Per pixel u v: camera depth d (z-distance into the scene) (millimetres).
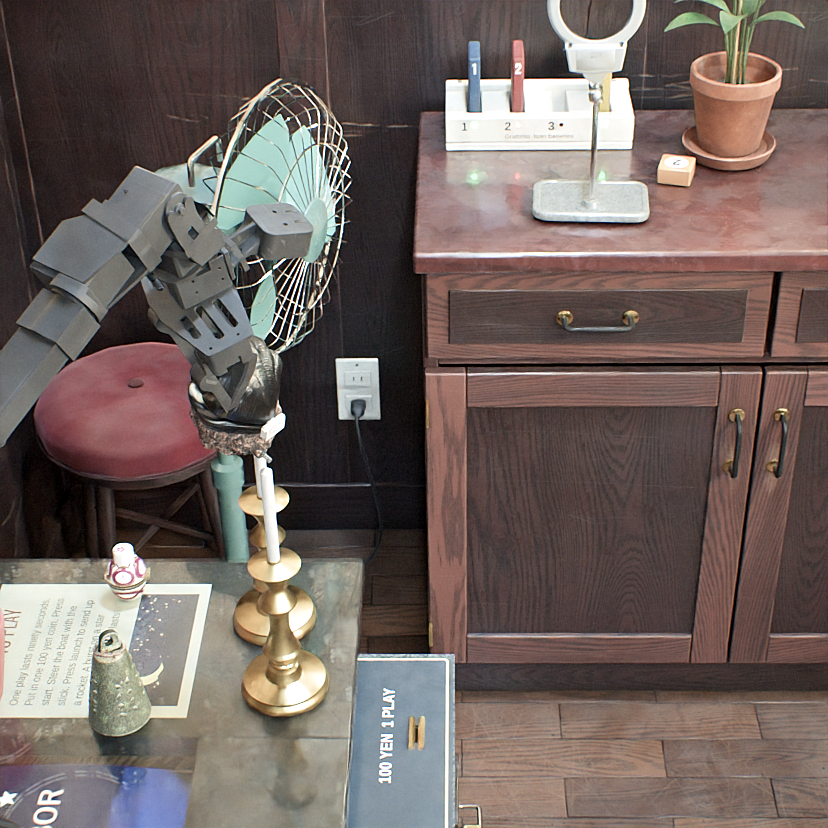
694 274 2007
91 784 1552
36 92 2346
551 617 2355
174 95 2345
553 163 2184
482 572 2307
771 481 2194
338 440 2699
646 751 2368
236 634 1668
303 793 1488
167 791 1547
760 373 2092
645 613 2347
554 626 2365
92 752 1566
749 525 2239
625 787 2312
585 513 2240
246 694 1578
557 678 2458
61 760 1580
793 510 2231
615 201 2058
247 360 1268
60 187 2436
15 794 1543
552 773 2336
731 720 2417
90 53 2310
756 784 2312
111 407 2348
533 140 2209
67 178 2427
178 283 1263
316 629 1673
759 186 2117
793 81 2316
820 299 2021
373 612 2630
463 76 2320
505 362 2112
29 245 2492
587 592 2325
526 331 2057
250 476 2750
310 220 1805
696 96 2134
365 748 1648
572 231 2023
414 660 1753
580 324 2049
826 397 2111
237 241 1285
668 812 2272
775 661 2389
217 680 1613
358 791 1600
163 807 1529
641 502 2227
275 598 1518
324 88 2332
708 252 1975
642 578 2308
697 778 2324
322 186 1939
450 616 2348
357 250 2490
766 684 2458
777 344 2065
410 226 2464
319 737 1549
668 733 2397
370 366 2603
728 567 2284
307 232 1289
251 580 1739
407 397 2649
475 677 2460
